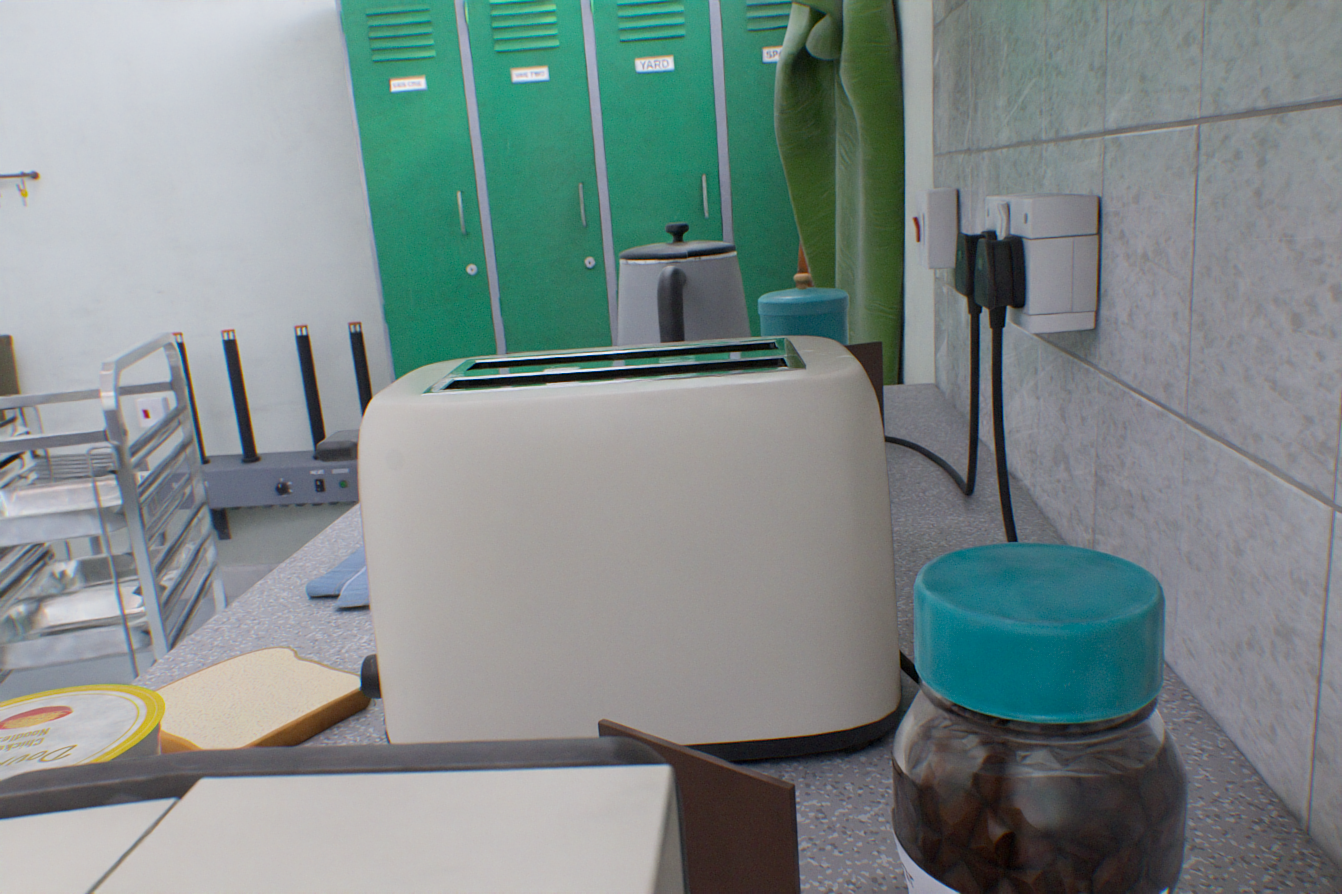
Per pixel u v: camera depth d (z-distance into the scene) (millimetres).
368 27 2542
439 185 2623
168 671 677
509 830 163
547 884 149
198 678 632
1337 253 397
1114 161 645
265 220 3132
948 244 1178
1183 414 557
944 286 1296
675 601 492
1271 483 460
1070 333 758
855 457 488
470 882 151
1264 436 465
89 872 166
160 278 3199
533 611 493
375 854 159
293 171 3090
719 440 476
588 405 476
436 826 165
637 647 497
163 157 3107
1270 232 449
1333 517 412
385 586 503
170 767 188
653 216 2605
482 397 487
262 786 180
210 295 3201
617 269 2644
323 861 158
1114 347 663
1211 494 524
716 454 477
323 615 752
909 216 1585
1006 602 278
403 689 514
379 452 489
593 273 2650
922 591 289
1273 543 461
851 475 488
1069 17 723
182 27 3011
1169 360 572
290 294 3183
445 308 2700
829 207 1855
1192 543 552
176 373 2459
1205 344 524
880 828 463
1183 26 531
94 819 182
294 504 3352
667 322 947
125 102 3075
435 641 501
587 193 2603
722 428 476
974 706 275
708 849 307
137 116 3082
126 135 3098
